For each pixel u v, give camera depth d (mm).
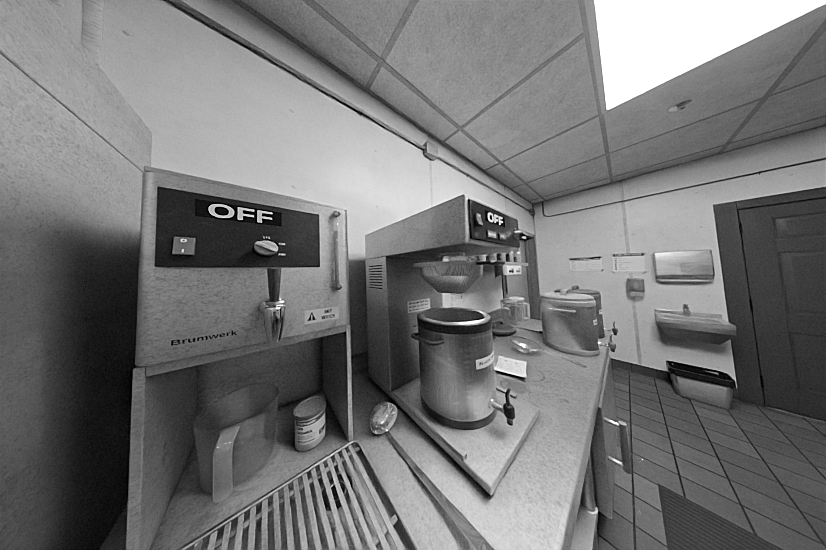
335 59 790
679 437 1151
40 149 241
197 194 305
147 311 268
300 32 699
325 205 444
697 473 949
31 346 232
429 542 284
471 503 331
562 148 1407
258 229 353
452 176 1374
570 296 925
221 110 579
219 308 315
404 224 542
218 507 327
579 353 883
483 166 1624
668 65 838
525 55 792
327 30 695
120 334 373
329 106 804
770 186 1367
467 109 1049
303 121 732
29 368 230
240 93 612
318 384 648
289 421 515
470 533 281
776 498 840
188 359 296
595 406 566
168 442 332
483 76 873
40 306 241
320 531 297
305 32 700
